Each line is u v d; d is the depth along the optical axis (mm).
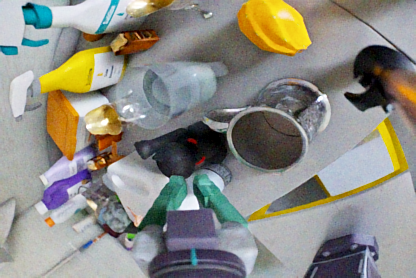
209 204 232
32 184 767
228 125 229
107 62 372
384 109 121
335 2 199
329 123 294
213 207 223
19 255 663
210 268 120
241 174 412
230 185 438
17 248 675
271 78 306
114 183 445
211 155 359
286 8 200
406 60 102
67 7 208
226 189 448
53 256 729
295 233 612
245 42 297
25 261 659
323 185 1165
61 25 220
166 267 124
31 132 587
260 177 394
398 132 931
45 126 642
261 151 269
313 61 265
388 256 466
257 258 1289
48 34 364
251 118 289
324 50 250
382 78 93
